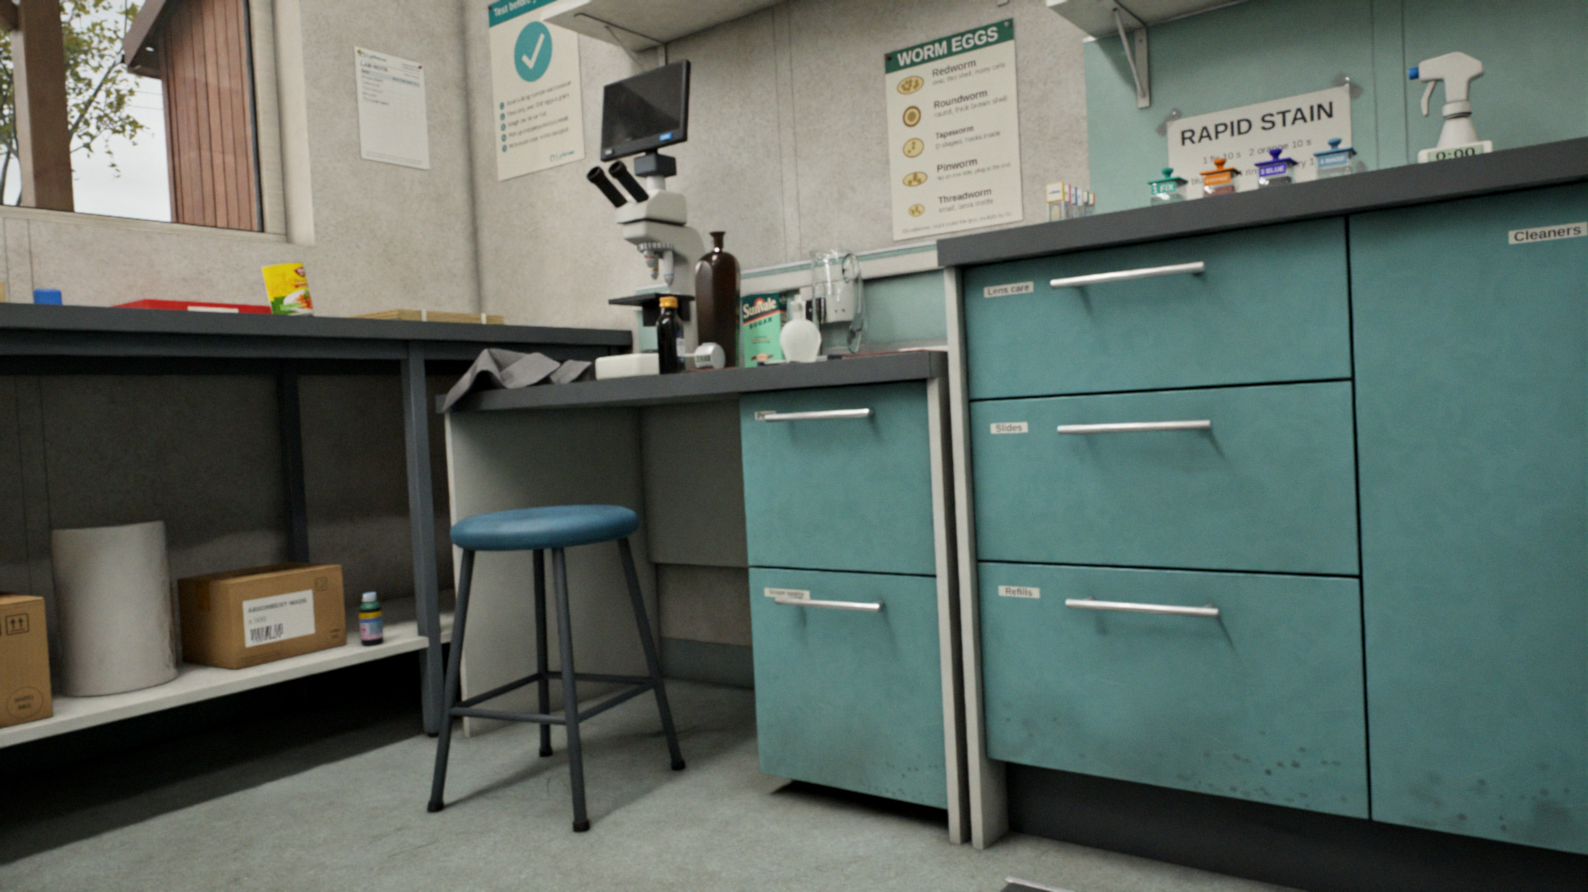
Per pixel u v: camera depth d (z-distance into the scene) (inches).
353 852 67.19
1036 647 60.64
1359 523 51.13
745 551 101.04
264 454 103.56
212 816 75.08
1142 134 78.21
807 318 94.13
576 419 101.47
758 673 72.79
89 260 91.89
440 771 73.71
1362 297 50.00
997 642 62.06
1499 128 65.43
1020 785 64.49
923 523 64.55
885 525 66.16
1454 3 66.46
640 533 107.88
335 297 109.88
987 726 62.73
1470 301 47.49
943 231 88.13
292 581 85.54
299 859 66.53
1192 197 76.29
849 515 67.70
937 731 64.74
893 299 91.35
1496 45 65.30
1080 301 58.05
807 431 69.29
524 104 117.68
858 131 92.59
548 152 115.81
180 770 86.19
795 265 97.16
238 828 72.46
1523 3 64.40
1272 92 72.88
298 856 67.02
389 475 114.27
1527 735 47.09
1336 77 70.54
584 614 101.62
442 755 73.74
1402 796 50.11
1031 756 61.17
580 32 101.07
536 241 117.87
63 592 75.46
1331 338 50.86
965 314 62.17
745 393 72.20
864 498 66.96
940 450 62.72
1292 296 51.77
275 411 104.54
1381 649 50.31
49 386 89.25
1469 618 48.15
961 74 86.42
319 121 109.00
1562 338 45.60
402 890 61.18
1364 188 48.31
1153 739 56.95
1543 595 46.47
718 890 59.00
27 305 67.26
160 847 69.76
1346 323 50.45
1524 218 46.16
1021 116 83.70
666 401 92.87
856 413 64.92
